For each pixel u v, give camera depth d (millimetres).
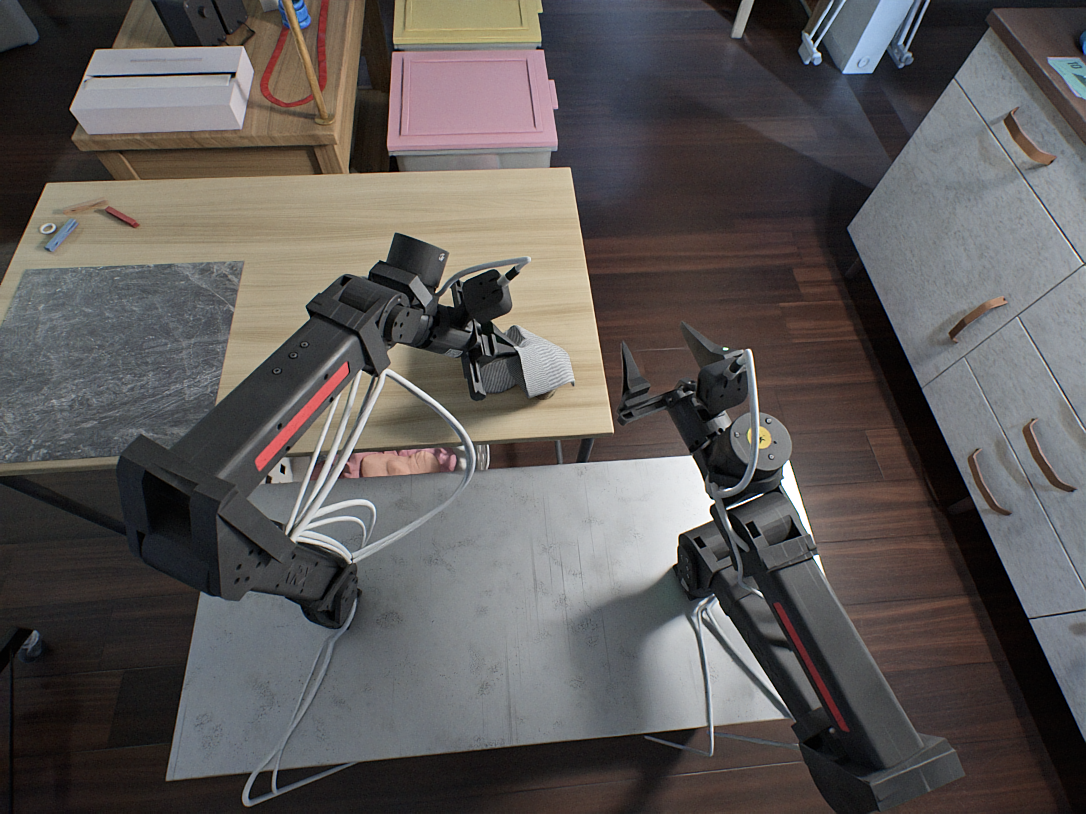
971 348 1374
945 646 1395
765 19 2691
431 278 603
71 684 1290
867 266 1732
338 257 979
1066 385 1151
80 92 1023
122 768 1219
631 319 1831
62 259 956
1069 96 1108
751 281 1925
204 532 392
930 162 1465
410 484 860
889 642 1395
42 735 1242
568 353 903
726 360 569
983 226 1321
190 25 1108
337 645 751
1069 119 1103
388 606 776
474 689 732
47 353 868
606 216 2044
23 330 886
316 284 950
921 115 2387
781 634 627
